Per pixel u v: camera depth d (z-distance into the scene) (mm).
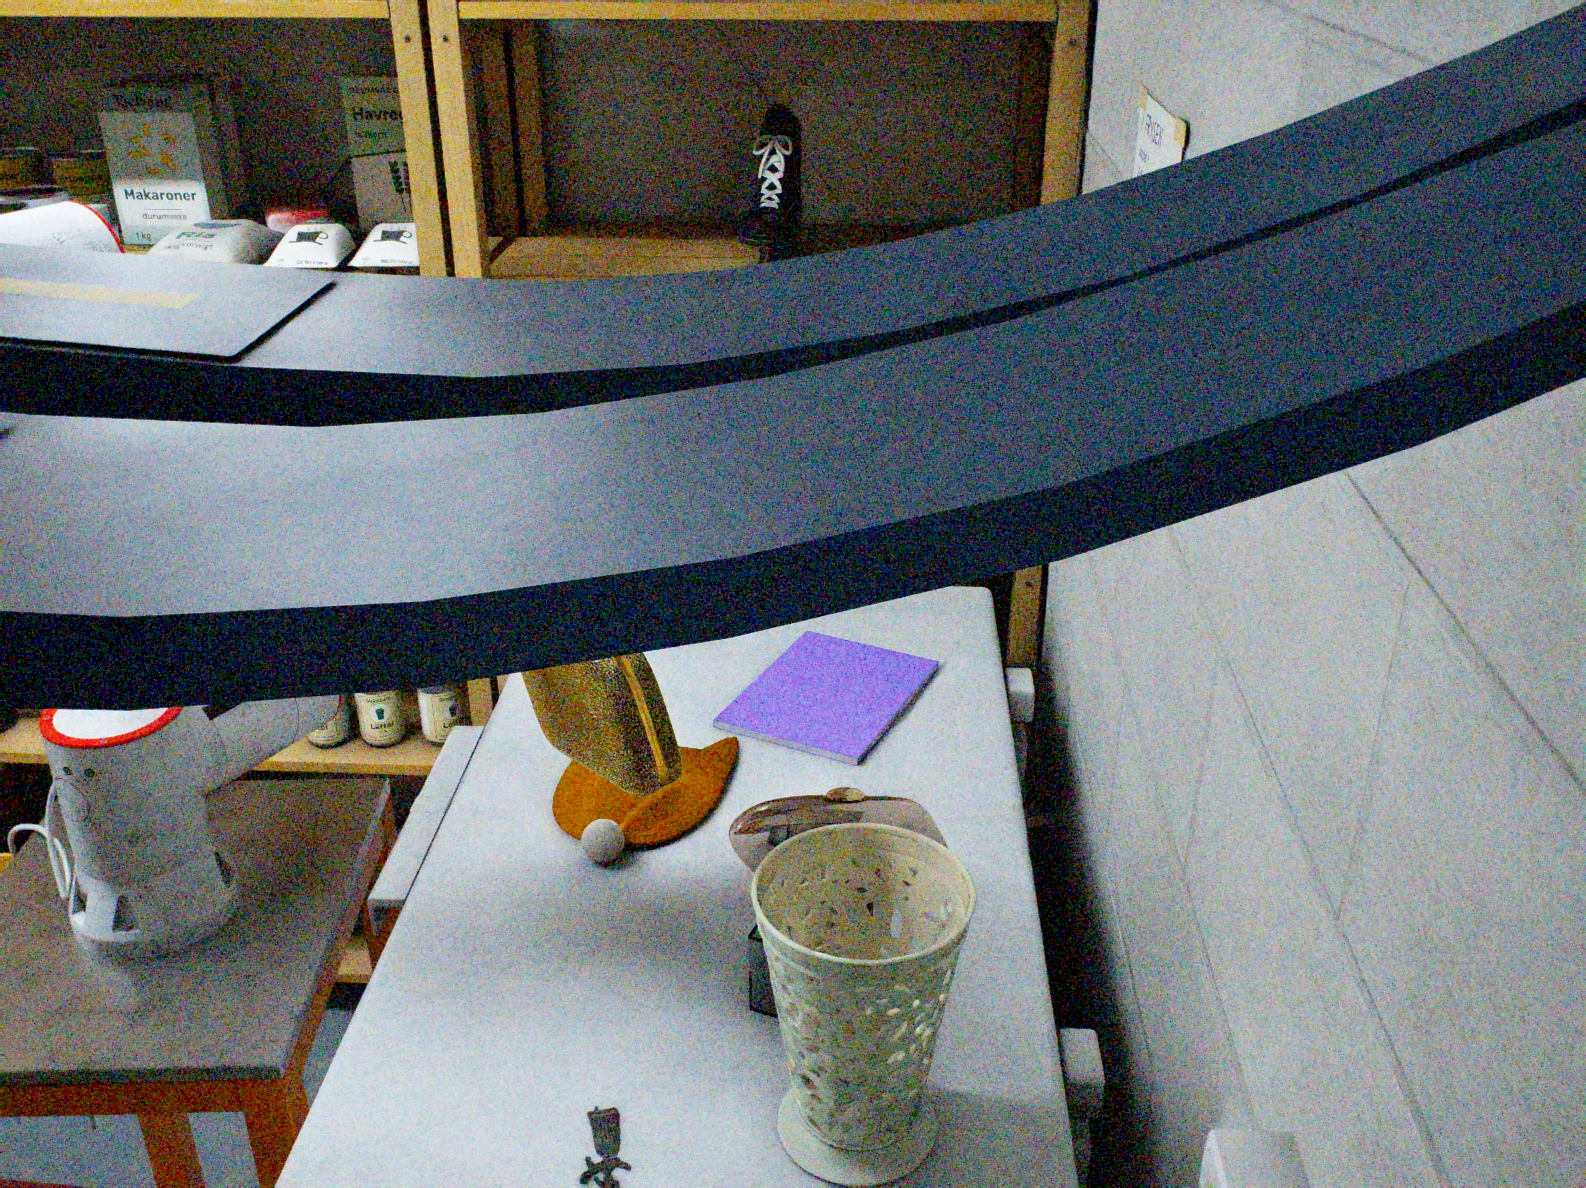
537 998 1210
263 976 1283
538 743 1558
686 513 110
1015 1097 1113
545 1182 1042
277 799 1524
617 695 980
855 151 2157
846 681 1655
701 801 1442
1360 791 719
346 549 114
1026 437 107
